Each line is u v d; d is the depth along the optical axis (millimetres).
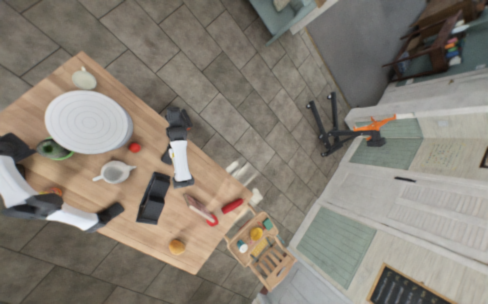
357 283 2017
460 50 2795
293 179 2830
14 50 1363
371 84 3544
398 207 2249
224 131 2214
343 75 3131
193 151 1175
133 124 1005
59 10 1452
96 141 796
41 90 826
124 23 1653
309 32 2680
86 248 1690
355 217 2489
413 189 2258
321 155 3060
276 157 2629
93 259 1724
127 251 1852
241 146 2343
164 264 2038
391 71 3834
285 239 2880
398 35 3820
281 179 2716
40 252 1544
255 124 2408
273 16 2124
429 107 2268
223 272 2408
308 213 3057
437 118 2260
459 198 1932
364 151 3131
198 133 2068
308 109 2828
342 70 3106
